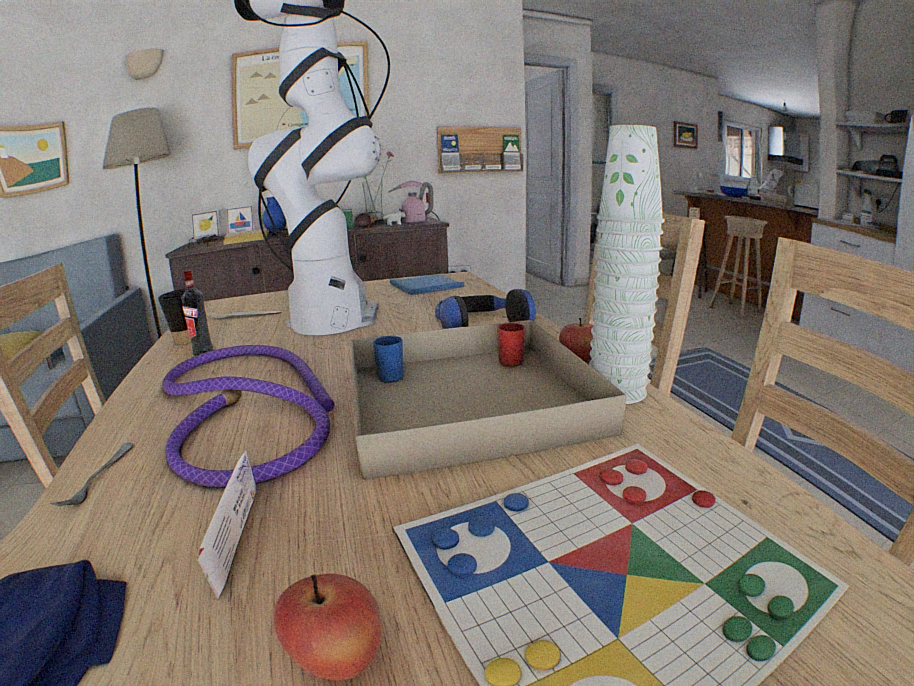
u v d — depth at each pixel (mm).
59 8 1581
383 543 359
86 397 1514
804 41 2852
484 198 2717
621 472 433
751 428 727
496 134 2589
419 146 2499
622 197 492
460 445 455
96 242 1899
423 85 2381
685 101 5067
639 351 551
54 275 799
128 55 1703
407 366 699
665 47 4073
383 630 278
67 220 1947
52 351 765
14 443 1427
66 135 1778
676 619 267
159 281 2283
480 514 385
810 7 2223
